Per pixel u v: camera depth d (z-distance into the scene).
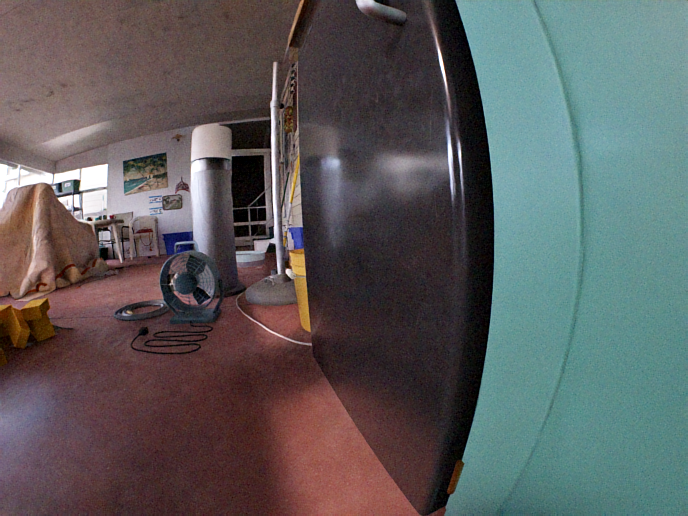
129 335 0.748
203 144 1.212
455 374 0.161
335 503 0.240
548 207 0.094
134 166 4.208
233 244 1.396
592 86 0.065
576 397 0.083
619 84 0.053
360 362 0.319
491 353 0.131
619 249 0.069
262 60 2.993
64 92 1.815
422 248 0.185
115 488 0.185
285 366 0.624
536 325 0.103
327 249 0.410
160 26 1.689
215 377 0.554
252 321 0.956
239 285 1.493
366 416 0.314
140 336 0.752
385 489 0.259
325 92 0.356
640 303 0.059
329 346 0.456
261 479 0.276
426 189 0.174
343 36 0.270
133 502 0.176
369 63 0.222
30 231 1.331
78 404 0.333
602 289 0.077
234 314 1.037
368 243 0.270
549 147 0.088
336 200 0.351
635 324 0.061
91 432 0.274
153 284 1.670
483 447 0.129
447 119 0.144
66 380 0.397
